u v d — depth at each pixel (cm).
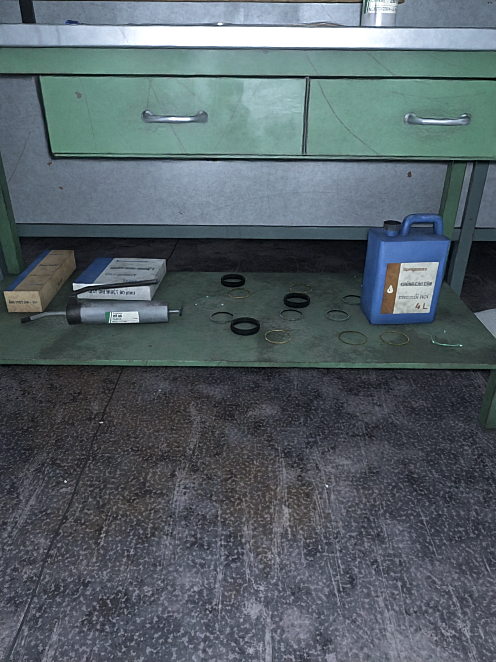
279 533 94.5
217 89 87.2
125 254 230.3
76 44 81.9
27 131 146.7
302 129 90.2
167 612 80.8
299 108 88.5
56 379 139.6
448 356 115.5
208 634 77.7
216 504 100.6
